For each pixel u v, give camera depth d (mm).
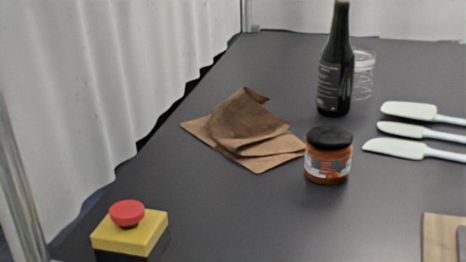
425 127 990
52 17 683
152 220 696
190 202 813
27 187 622
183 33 1133
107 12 791
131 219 665
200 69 1703
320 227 755
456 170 867
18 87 636
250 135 964
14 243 674
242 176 869
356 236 736
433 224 734
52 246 1925
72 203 776
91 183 832
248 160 904
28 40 644
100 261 693
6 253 1900
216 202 811
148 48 975
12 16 613
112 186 854
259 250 718
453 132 971
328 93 1000
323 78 992
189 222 772
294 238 736
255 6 1457
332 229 750
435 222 738
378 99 1094
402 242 723
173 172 884
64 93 735
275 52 1332
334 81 984
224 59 1301
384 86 1146
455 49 1316
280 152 914
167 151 942
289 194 823
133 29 884
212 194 829
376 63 1255
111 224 691
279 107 1075
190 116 1052
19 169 606
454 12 1337
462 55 1282
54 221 747
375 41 1378
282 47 1360
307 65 1255
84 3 751
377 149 916
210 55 1266
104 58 812
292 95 1120
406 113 1012
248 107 949
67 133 758
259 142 941
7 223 656
